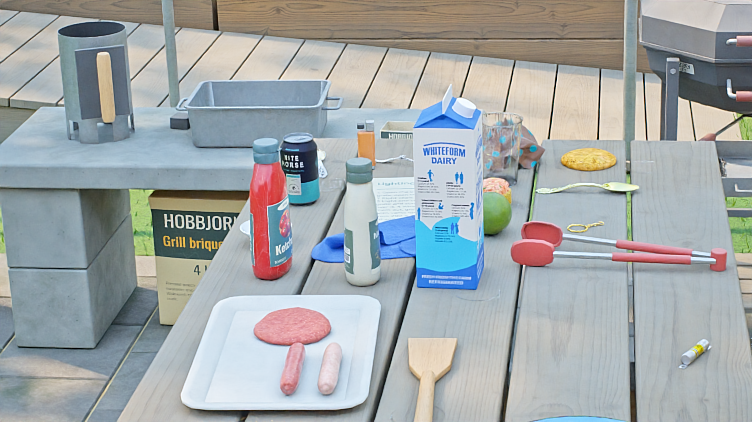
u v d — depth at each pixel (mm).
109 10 6109
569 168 2777
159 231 4011
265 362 2110
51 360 3936
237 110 3828
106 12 6113
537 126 5277
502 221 2480
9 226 3899
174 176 3776
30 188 3860
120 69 3865
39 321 3973
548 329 2185
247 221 2520
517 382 2044
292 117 3823
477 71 5807
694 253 2367
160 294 4070
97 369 3882
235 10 6049
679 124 5392
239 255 2465
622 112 5473
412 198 2661
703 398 1988
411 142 2935
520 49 5963
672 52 3513
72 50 3867
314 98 4019
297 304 2263
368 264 2322
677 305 2244
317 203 2661
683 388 2015
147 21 6105
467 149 2247
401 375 2073
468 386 2039
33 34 5876
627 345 2134
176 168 3769
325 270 2399
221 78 5534
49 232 3891
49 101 5192
